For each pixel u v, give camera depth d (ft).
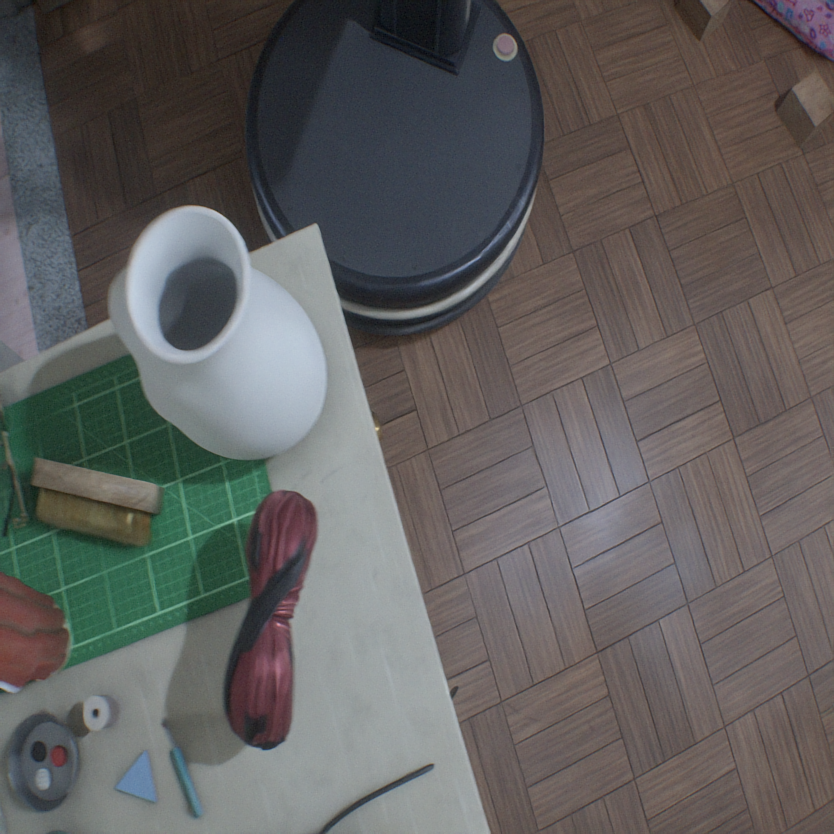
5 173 5.582
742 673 5.062
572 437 5.313
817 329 5.484
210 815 2.543
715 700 5.030
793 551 5.206
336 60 4.839
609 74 5.795
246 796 2.557
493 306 5.460
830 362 5.443
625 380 5.388
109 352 2.806
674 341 5.443
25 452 2.725
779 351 5.448
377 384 5.351
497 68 4.849
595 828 4.883
